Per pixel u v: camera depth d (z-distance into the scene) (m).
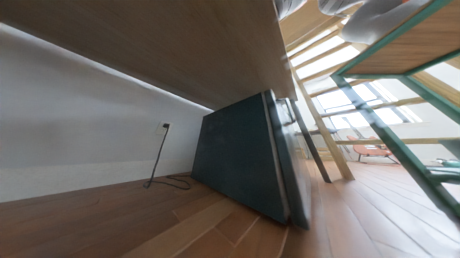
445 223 0.195
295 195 0.173
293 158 0.226
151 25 0.283
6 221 0.175
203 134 0.503
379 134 0.303
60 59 0.364
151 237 0.150
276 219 0.178
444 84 0.420
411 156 0.253
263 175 0.223
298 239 0.152
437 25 0.270
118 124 0.429
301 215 0.159
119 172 0.382
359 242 0.150
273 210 0.186
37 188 0.265
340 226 0.181
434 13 0.247
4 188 0.238
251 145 0.277
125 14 0.261
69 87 0.361
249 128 0.307
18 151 0.267
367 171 0.718
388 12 0.353
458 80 1.257
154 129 0.527
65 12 0.260
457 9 0.239
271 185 0.205
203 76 0.478
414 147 1.282
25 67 0.309
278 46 0.332
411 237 0.161
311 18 0.887
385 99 1.671
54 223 0.173
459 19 0.257
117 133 0.418
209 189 0.334
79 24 0.285
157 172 0.472
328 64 1.977
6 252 0.125
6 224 0.168
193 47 0.342
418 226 0.186
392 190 0.362
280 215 0.176
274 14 0.254
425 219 0.206
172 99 0.661
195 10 0.250
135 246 0.136
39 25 0.289
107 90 0.435
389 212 0.227
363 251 0.136
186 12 0.254
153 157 0.488
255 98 0.342
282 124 0.257
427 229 0.179
